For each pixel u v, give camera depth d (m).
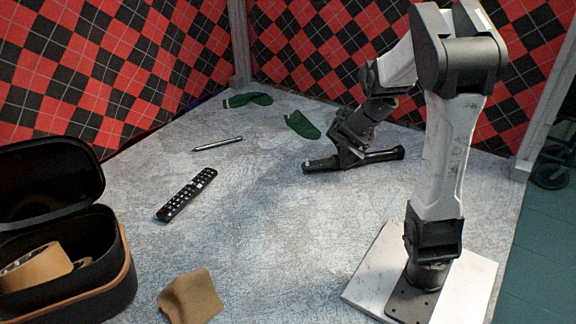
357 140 0.819
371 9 0.956
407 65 0.583
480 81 0.463
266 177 0.898
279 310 0.628
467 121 0.485
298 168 0.923
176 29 1.040
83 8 0.809
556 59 0.756
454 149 0.503
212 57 1.183
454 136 0.493
